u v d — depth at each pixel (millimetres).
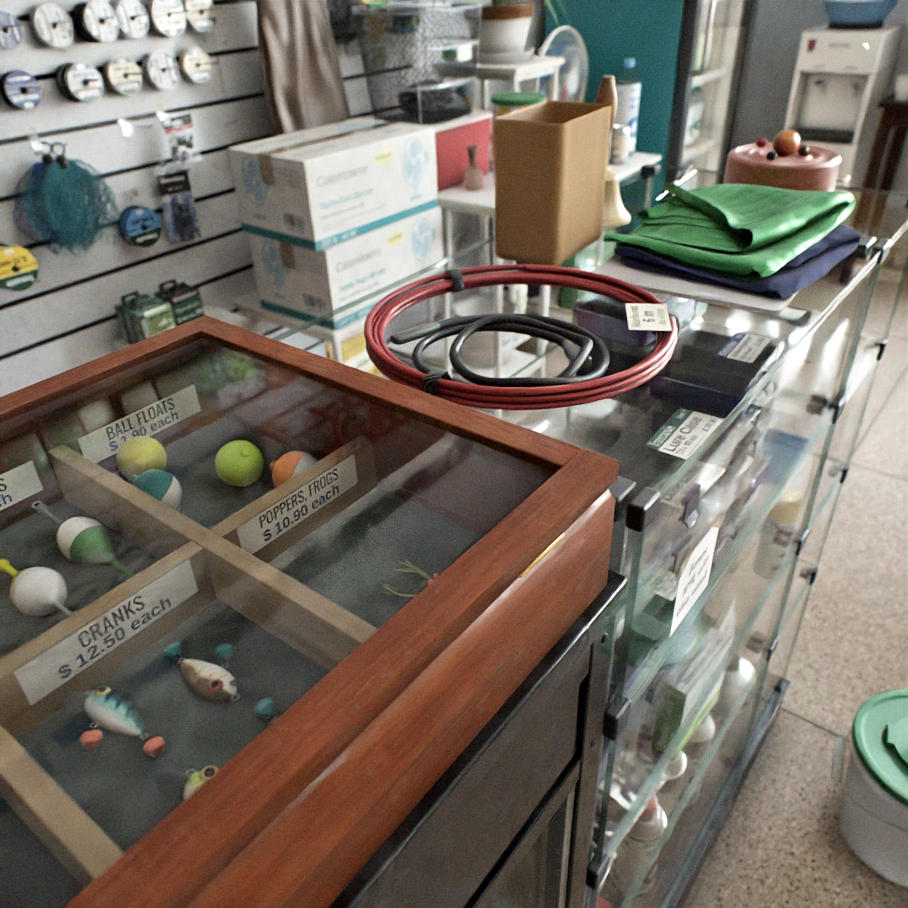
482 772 380
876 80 3124
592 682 492
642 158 2790
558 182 768
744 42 3046
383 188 1958
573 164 781
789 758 1476
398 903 361
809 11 3429
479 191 2261
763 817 1379
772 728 1533
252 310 2123
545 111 856
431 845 371
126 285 1971
